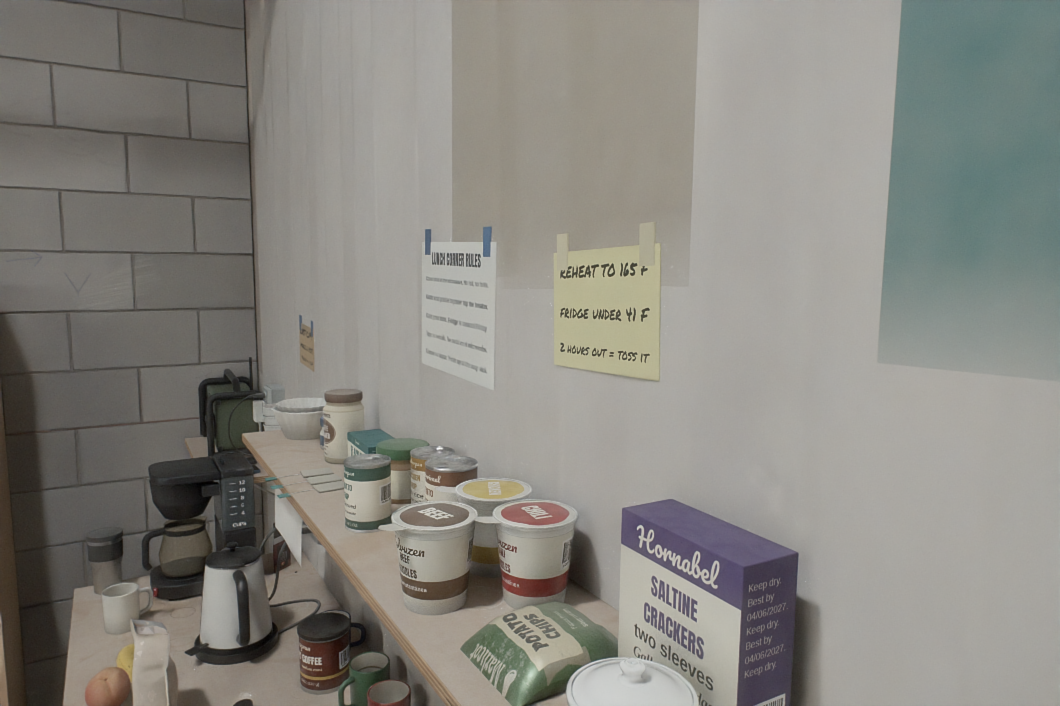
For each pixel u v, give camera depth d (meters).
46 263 2.398
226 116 2.622
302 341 2.094
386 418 1.486
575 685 0.556
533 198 0.932
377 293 1.493
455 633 0.765
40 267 2.390
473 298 1.098
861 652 0.550
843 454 0.554
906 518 0.513
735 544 0.574
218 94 2.601
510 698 0.644
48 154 2.368
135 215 2.512
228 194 2.654
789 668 0.569
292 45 2.015
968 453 0.473
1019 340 0.443
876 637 0.538
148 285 2.556
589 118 0.816
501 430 1.045
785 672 0.567
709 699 0.570
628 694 0.529
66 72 2.367
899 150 0.502
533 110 0.920
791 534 0.602
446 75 1.143
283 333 2.326
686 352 0.700
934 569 0.497
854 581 0.552
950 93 0.470
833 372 0.558
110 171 2.461
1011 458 0.450
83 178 2.424
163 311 2.589
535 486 0.968
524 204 0.952
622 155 0.769
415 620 0.792
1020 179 0.437
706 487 0.686
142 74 2.484
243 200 2.690
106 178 2.457
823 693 0.582
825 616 0.577
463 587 0.819
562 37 0.855
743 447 0.643
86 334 2.477
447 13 1.128
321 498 1.206
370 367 1.560
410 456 1.174
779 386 0.604
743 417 0.641
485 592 0.862
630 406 0.780
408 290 1.338
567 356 0.880
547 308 0.917
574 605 0.831
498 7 0.985
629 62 0.750
